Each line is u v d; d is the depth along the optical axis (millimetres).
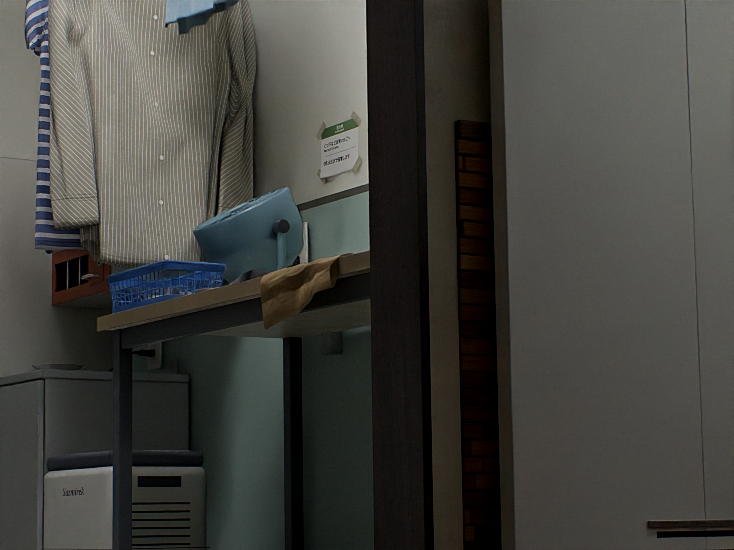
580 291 2637
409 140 2603
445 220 2600
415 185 2583
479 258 2612
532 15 2652
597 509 2605
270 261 3702
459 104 2638
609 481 2622
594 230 2664
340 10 3932
